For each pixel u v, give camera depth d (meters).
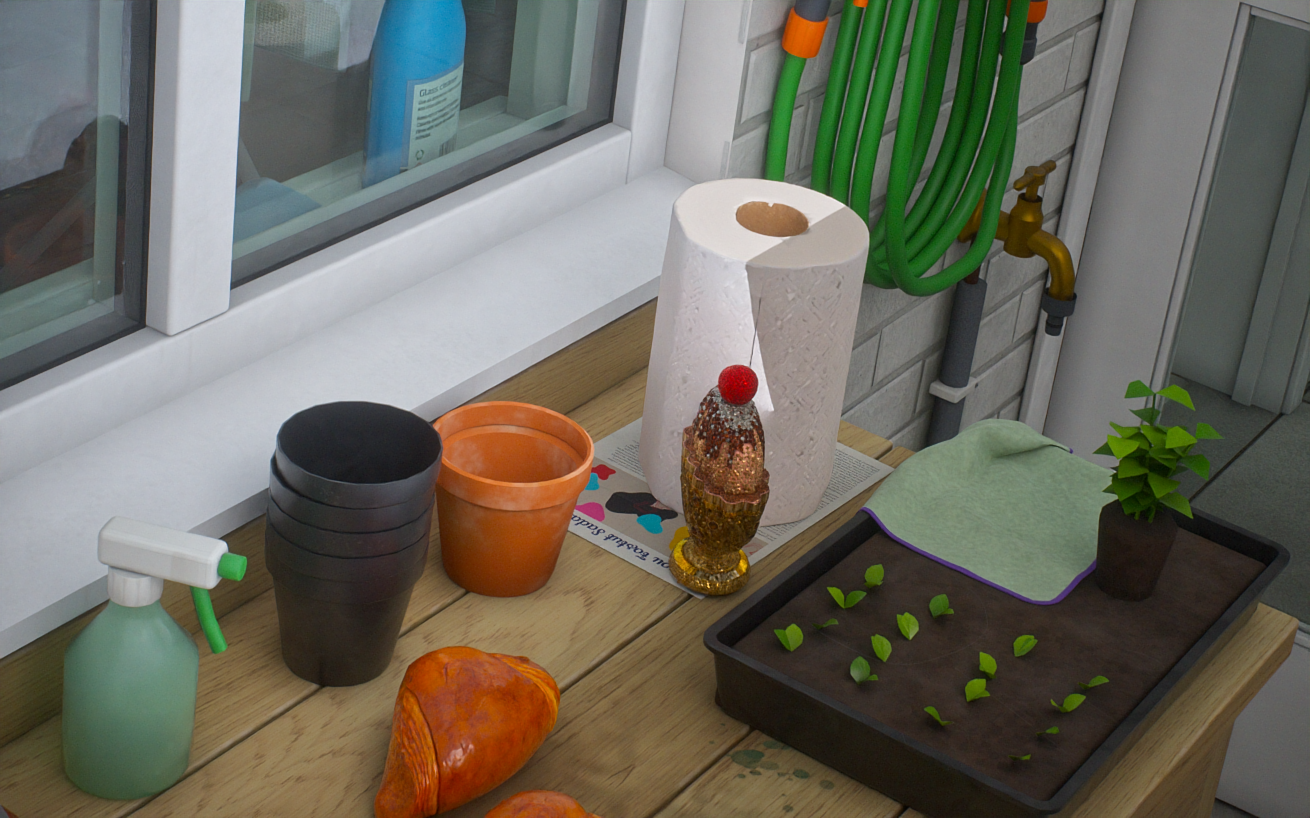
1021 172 2.601
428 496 1.521
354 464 1.573
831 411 1.783
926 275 2.480
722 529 1.658
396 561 1.513
